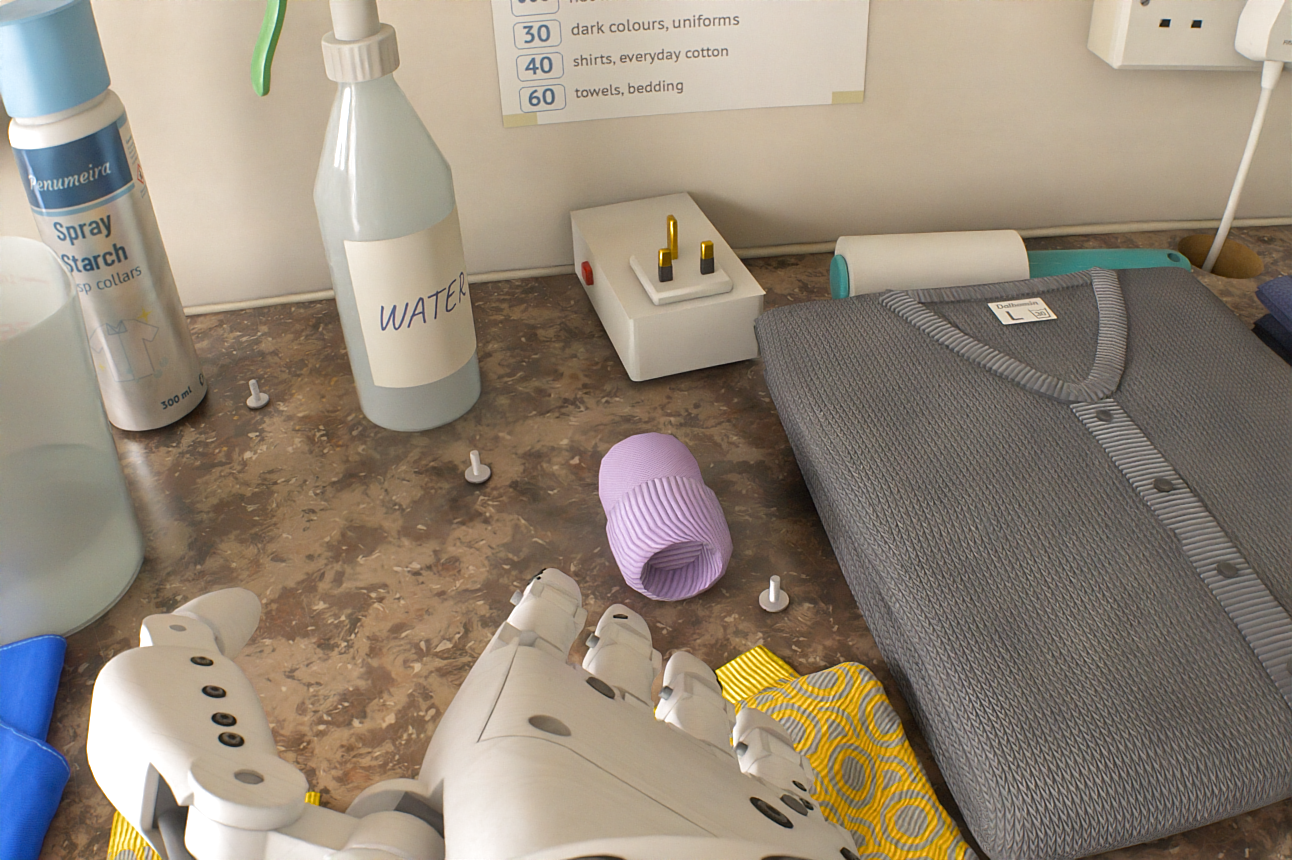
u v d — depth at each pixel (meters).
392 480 0.505
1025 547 0.396
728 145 0.623
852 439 0.450
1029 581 0.384
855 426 0.457
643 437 0.461
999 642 0.363
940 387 0.477
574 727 0.146
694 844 0.085
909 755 0.362
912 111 0.623
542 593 0.236
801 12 0.577
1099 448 0.439
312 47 0.552
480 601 0.443
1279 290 0.549
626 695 0.203
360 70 0.432
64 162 0.441
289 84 0.562
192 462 0.519
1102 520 0.404
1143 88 0.629
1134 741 0.321
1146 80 0.626
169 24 0.530
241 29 0.539
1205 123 0.649
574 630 0.227
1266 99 0.585
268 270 0.630
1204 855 0.333
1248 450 0.437
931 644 0.367
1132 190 0.675
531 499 0.492
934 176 0.652
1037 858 0.312
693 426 0.532
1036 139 0.644
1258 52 0.557
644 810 0.133
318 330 0.613
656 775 0.148
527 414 0.543
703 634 0.426
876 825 0.347
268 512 0.489
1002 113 0.630
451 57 0.568
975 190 0.662
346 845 0.123
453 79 0.575
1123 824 0.312
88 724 0.390
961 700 0.346
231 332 0.615
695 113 0.608
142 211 0.484
